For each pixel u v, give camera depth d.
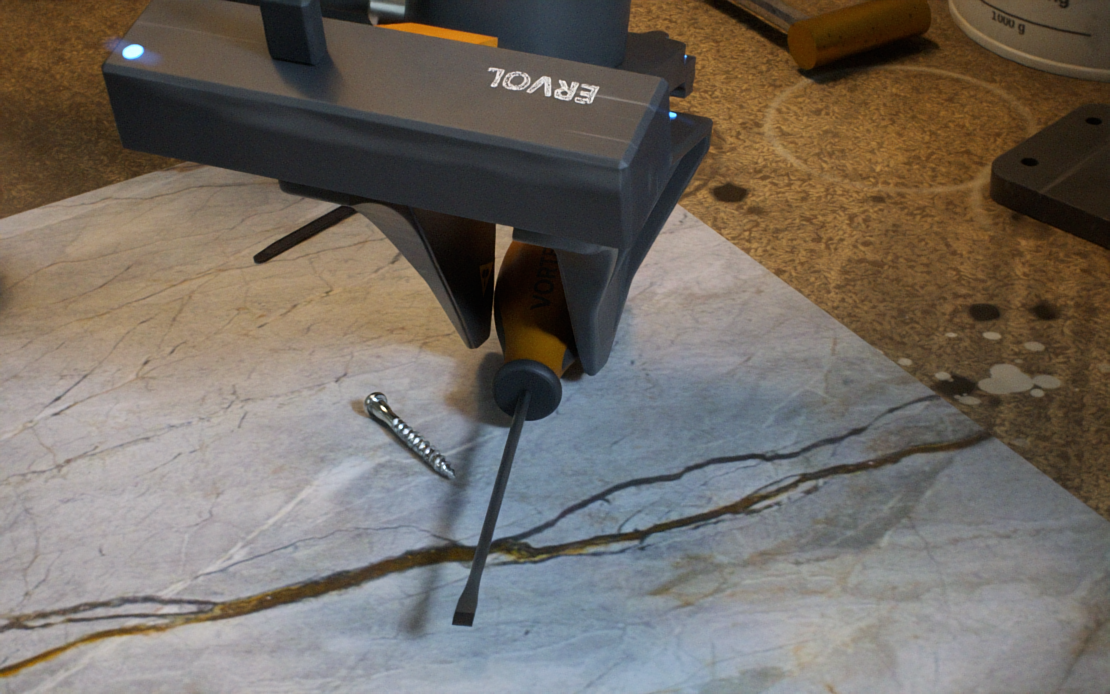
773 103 0.772
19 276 0.688
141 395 0.628
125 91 0.479
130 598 0.550
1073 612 0.531
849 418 0.605
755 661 0.522
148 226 0.712
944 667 0.516
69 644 0.536
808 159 0.736
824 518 0.567
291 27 0.462
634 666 0.522
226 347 0.648
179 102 0.475
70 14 0.864
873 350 0.633
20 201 0.733
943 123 0.755
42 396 0.630
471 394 0.622
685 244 0.688
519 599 0.545
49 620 0.544
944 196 0.711
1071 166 0.704
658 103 0.455
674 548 0.560
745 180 0.725
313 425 0.612
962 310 0.653
